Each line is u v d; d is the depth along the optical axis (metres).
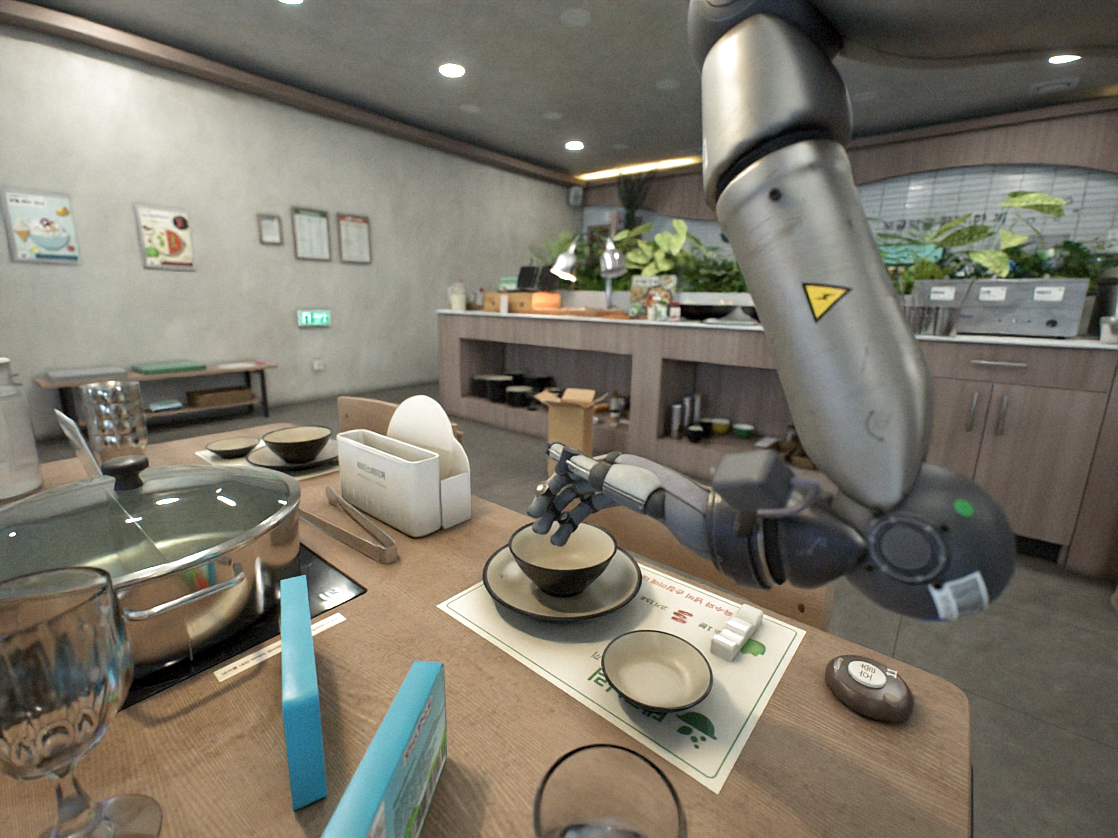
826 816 0.307
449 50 3.609
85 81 3.351
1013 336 2.280
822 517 0.224
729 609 0.507
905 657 1.492
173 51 3.521
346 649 0.441
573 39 3.419
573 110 4.717
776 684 0.409
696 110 4.657
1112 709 1.317
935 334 2.164
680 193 6.478
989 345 2.045
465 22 3.236
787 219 0.242
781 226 0.244
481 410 4.109
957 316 2.154
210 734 0.356
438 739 0.318
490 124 5.149
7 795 0.309
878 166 5.118
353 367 5.114
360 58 3.763
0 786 0.314
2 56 3.048
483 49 3.583
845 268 0.230
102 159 3.467
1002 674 1.436
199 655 0.432
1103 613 1.732
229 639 0.451
